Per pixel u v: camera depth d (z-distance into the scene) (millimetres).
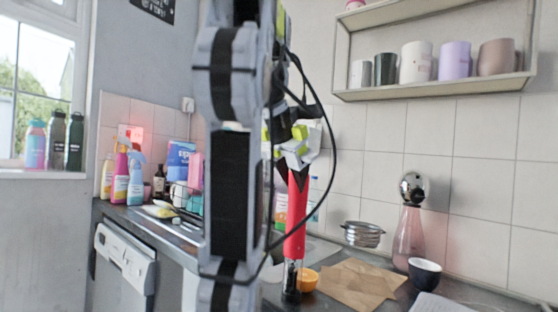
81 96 1418
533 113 737
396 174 963
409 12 924
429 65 822
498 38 720
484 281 787
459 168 839
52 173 1257
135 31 1541
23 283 1204
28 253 1211
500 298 725
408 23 965
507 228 760
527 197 736
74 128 1402
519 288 739
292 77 1308
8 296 1168
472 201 814
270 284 657
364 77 968
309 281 615
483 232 794
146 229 978
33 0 1268
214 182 307
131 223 1062
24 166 1213
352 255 947
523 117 749
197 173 1275
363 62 968
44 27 1293
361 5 991
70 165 1400
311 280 620
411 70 827
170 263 886
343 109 1113
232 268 320
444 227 858
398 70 981
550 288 702
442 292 718
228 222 312
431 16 915
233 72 248
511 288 750
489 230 785
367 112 1045
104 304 1207
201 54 254
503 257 763
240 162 297
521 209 743
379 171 1004
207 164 304
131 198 1309
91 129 1389
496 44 722
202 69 253
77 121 1409
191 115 1875
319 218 1166
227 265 324
